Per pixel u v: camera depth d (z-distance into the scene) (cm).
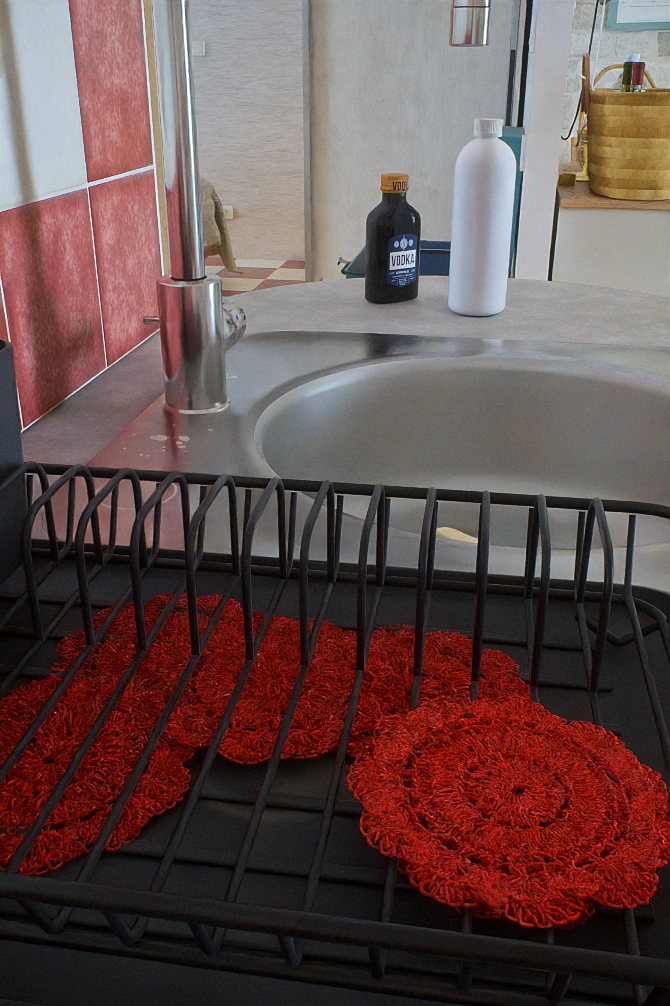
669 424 80.6
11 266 65.7
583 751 33.1
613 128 220.7
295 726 36.5
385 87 324.7
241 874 28.3
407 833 29.4
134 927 26.5
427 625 44.8
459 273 100.2
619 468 85.8
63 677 40.6
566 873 28.0
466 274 99.7
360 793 31.2
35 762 35.6
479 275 99.3
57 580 48.8
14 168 65.1
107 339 82.9
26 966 27.8
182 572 49.0
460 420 89.6
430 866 28.2
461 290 100.7
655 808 30.3
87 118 75.7
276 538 53.6
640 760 36.1
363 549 36.1
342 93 328.0
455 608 46.2
